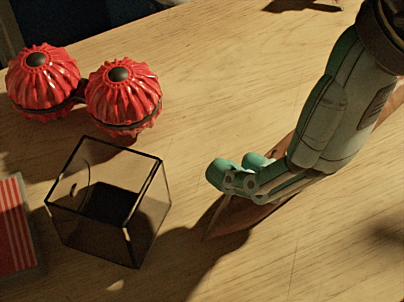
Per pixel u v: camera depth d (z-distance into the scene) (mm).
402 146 848
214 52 938
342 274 775
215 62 929
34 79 850
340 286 768
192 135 877
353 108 636
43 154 879
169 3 1179
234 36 949
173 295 777
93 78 846
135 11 1258
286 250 793
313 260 785
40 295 788
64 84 860
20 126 902
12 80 860
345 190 824
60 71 857
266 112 885
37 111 865
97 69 938
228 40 946
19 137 894
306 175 680
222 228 787
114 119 837
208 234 787
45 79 851
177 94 909
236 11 970
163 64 934
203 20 966
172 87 915
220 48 940
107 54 949
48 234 824
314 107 633
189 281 783
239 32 951
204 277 784
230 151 861
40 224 831
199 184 842
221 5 977
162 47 948
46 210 840
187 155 863
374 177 830
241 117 884
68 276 797
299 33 943
